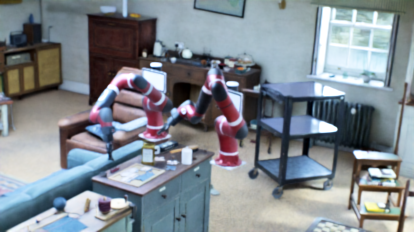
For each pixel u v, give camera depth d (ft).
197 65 23.892
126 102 19.975
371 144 22.272
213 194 18.128
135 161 13.322
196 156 13.842
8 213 10.684
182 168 13.041
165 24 25.972
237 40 24.262
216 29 24.663
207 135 23.948
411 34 20.562
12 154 20.726
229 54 24.624
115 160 13.401
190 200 13.633
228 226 16.124
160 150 13.946
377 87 21.536
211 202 17.604
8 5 27.880
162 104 13.942
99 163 13.010
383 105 21.696
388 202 17.416
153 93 13.569
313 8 22.212
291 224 16.433
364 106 21.555
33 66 28.017
